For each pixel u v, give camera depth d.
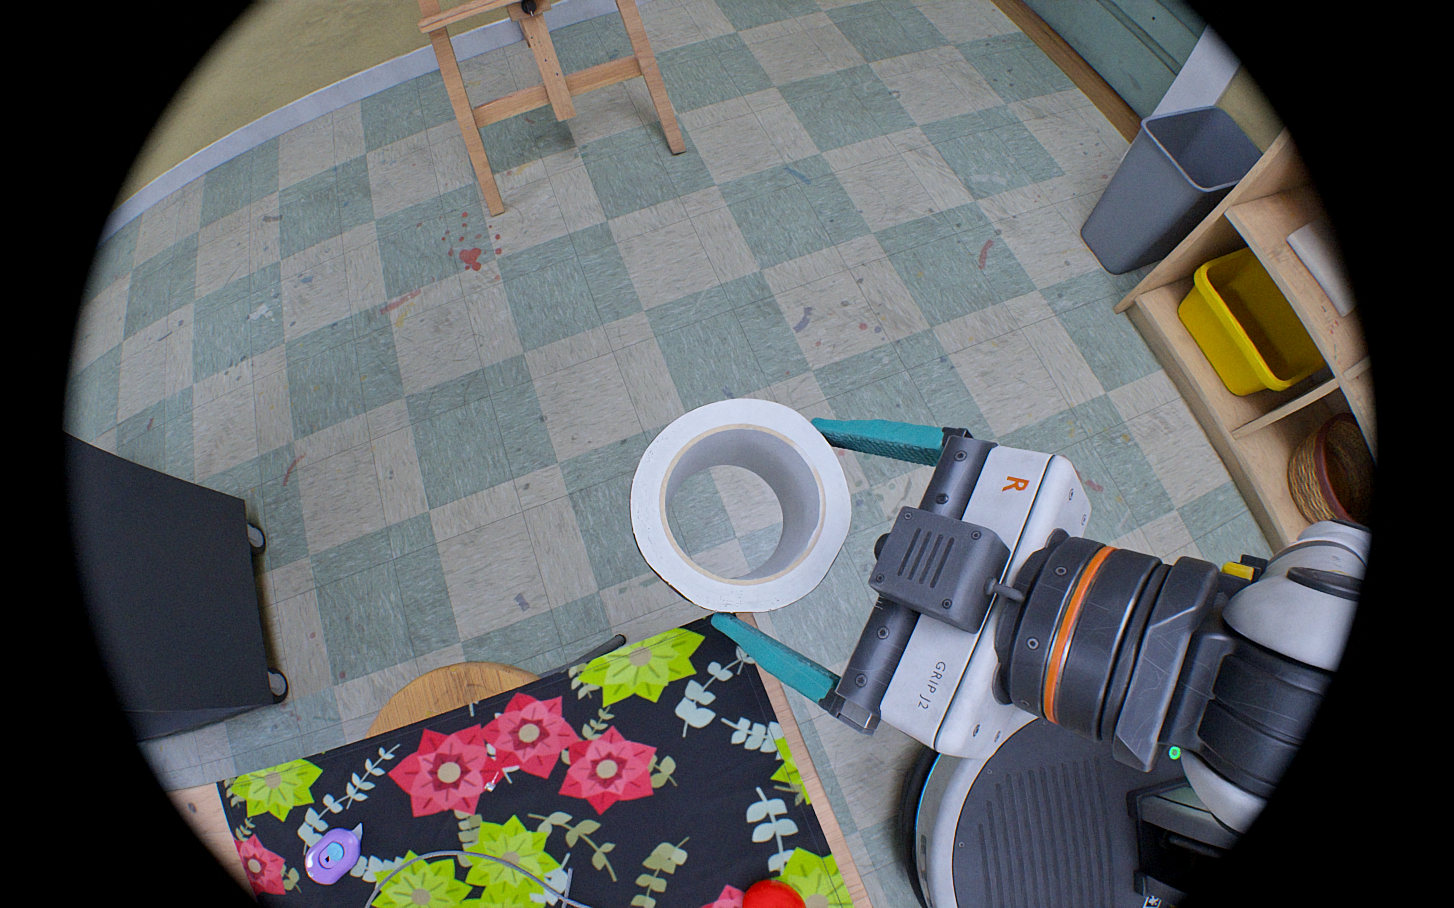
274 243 1.507
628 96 1.609
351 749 0.396
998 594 0.182
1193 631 0.138
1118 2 1.359
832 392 1.273
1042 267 1.358
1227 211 0.926
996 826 0.760
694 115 1.569
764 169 1.490
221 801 0.381
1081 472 1.187
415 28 1.565
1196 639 0.138
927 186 1.451
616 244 1.431
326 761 0.393
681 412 1.274
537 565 1.176
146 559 0.834
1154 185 1.095
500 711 0.402
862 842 0.982
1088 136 1.499
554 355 1.335
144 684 0.728
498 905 0.358
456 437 1.279
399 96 1.678
